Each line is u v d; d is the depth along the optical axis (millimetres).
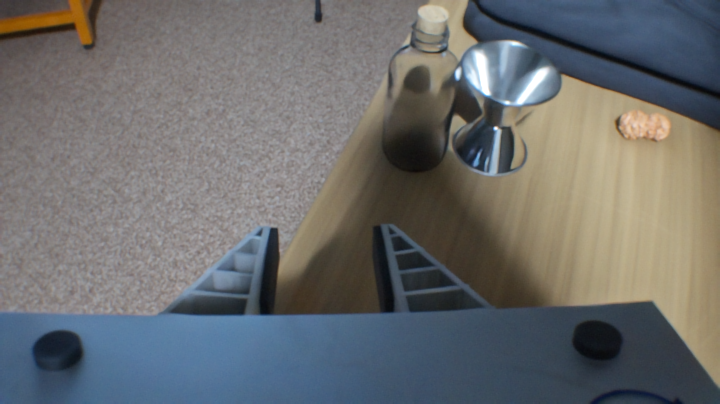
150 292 1221
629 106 416
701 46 386
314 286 310
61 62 1688
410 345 69
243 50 1744
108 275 1239
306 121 1564
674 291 318
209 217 1353
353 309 303
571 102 414
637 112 382
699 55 384
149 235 1312
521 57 350
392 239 145
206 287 124
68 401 58
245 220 1353
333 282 312
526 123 397
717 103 396
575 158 379
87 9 1664
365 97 1635
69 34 1780
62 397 58
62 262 1250
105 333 69
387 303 123
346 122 1569
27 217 1320
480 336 71
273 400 61
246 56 1726
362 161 366
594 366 66
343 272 316
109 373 63
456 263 323
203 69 1682
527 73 351
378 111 395
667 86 405
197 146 1490
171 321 72
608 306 76
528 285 317
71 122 1526
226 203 1381
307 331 71
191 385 62
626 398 61
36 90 1605
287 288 308
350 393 62
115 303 1198
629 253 333
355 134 381
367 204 346
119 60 1698
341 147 1511
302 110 1590
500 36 426
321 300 305
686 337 299
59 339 65
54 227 1308
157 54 1720
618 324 73
